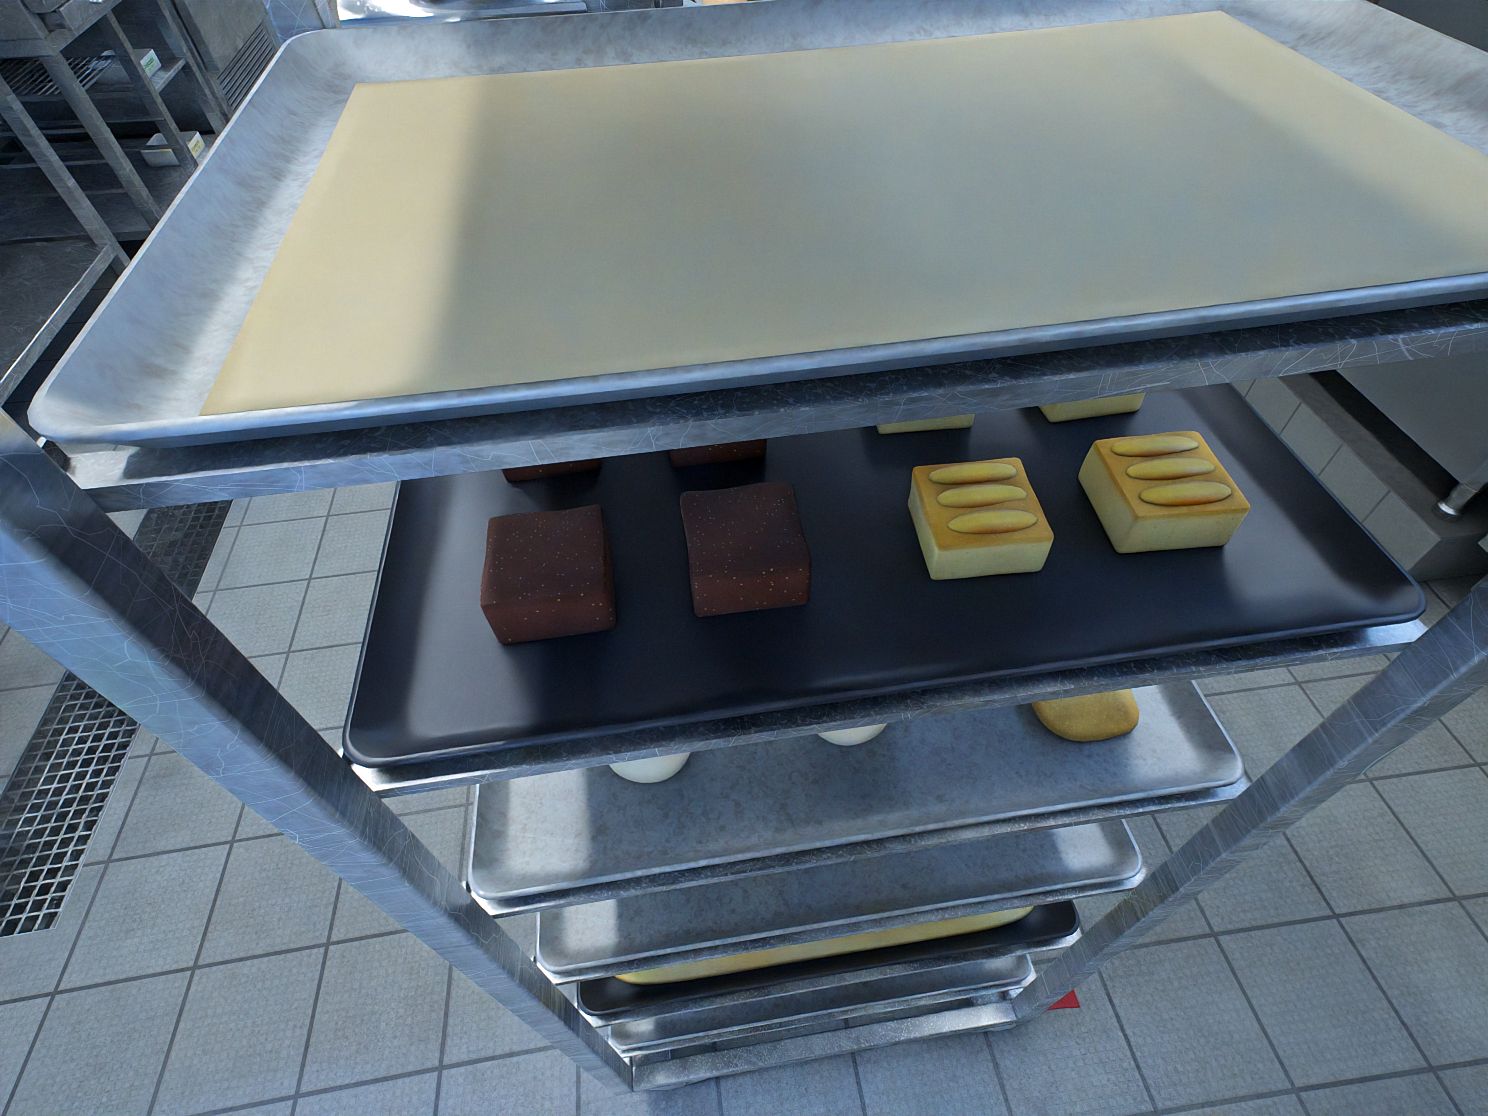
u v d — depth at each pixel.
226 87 3.070
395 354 0.247
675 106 0.375
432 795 1.412
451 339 0.252
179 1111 1.122
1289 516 0.446
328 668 1.596
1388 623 0.380
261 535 1.845
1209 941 1.226
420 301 0.267
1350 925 1.238
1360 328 0.248
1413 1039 1.141
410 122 0.369
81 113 2.246
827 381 0.238
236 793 0.284
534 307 0.264
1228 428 0.492
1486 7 1.304
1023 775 0.550
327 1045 1.166
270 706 0.274
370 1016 1.188
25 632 0.206
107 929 1.283
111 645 0.215
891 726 0.578
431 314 0.262
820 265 0.277
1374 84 0.365
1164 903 0.633
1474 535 1.559
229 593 1.732
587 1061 0.783
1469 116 0.332
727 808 0.540
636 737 0.371
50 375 0.215
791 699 0.359
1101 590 0.418
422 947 1.247
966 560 0.411
